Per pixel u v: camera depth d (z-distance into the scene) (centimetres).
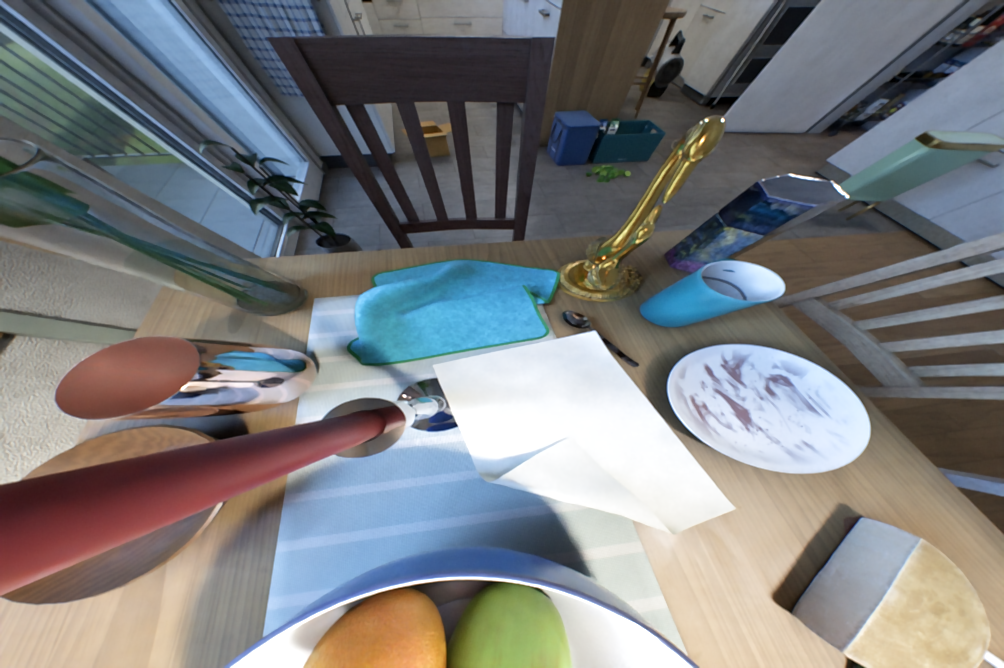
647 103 237.3
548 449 21.6
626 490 19.3
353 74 34.3
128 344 15.9
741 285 23.4
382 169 48.8
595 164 180.1
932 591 15.7
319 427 7.3
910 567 16.2
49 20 61.9
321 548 18.4
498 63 34.2
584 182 168.2
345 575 17.7
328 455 7.3
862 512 20.0
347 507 19.6
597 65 145.5
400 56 33.2
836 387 23.5
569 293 30.6
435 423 22.2
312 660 11.1
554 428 22.7
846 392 23.2
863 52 157.5
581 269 31.3
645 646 12.9
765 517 19.8
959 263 133.7
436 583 16.0
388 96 37.4
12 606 16.8
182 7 91.2
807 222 149.7
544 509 19.7
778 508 20.1
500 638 12.3
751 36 189.0
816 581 17.7
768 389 24.4
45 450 42.6
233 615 16.7
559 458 21.1
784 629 16.7
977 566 18.4
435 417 22.1
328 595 11.8
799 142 201.3
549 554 18.4
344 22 116.4
